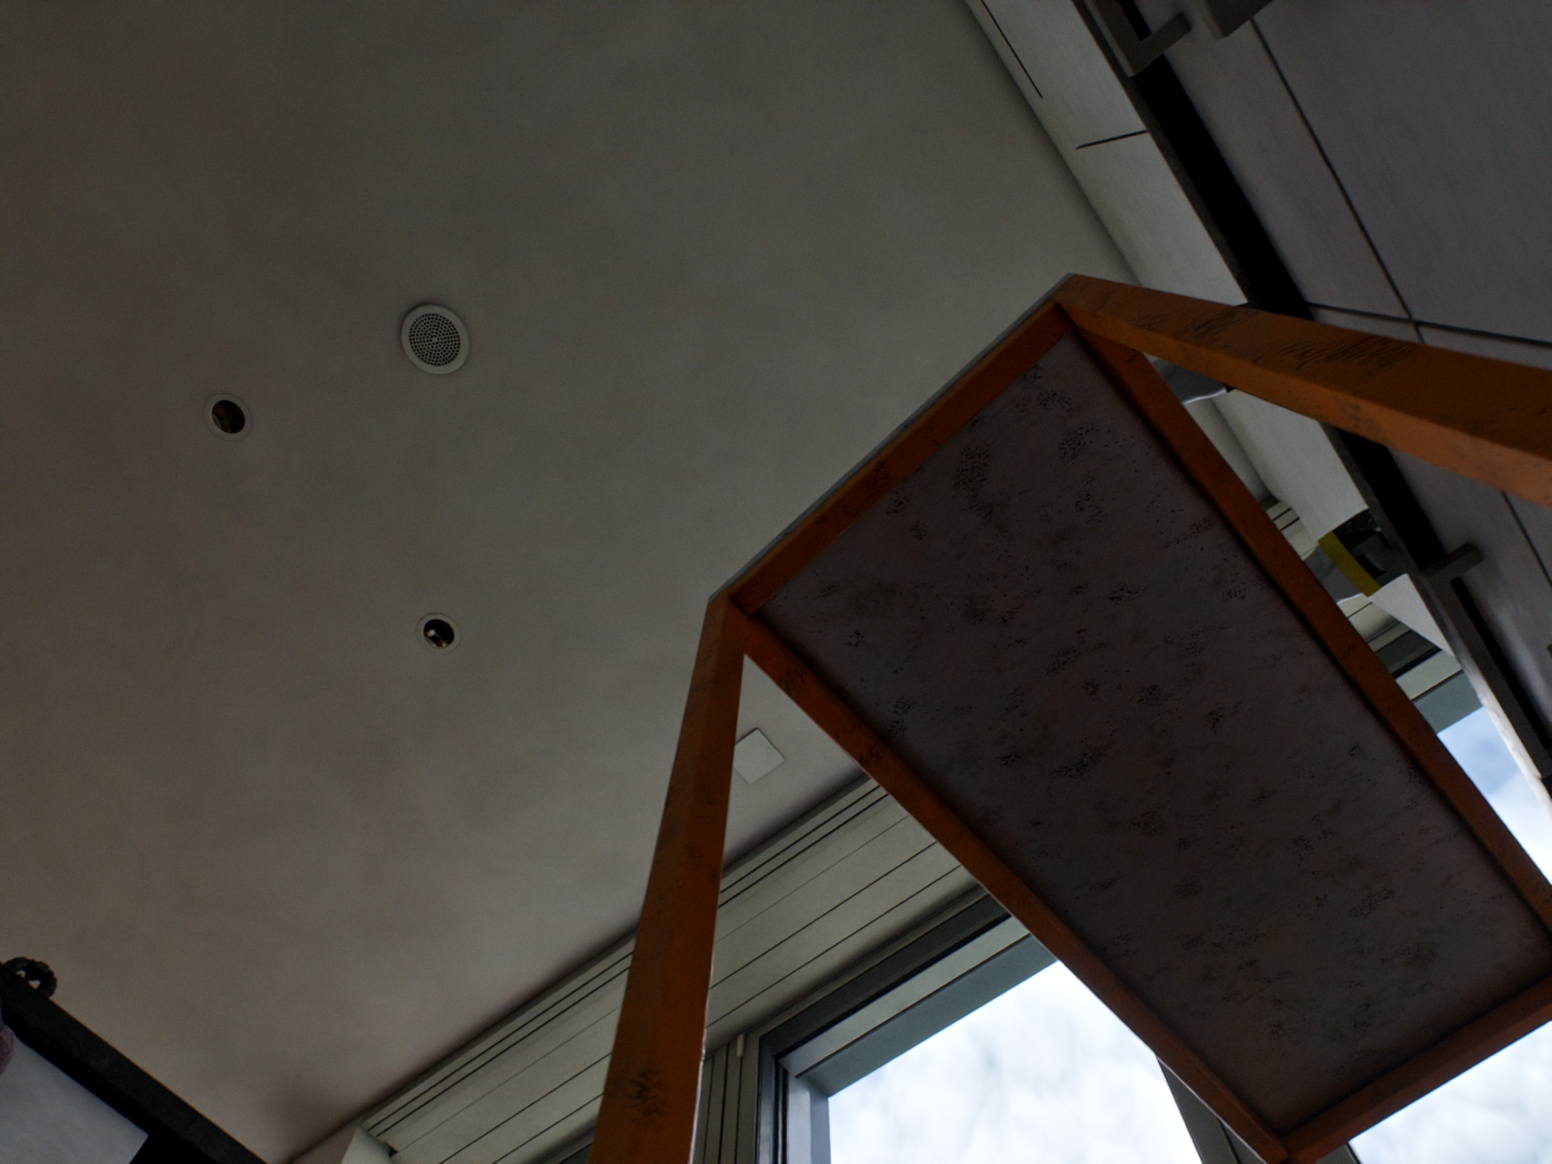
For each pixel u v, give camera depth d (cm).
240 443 246.7
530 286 233.9
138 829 286.0
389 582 259.8
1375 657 77.4
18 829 285.8
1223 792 84.4
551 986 306.1
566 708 273.1
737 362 240.3
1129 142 172.4
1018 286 234.4
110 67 217.3
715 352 239.5
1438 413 28.0
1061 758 83.2
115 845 287.9
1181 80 62.1
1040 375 71.9
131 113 220.5
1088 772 83.6
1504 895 88.3
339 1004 308.9
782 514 253.9
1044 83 193.8
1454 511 67.4
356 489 251.0
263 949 301.3
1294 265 64.8
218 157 223.7
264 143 222.8
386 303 235.1
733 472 249.9
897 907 292.3
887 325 237.4
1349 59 45.2
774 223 229.2
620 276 233.2
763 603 78.1
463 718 274.0
